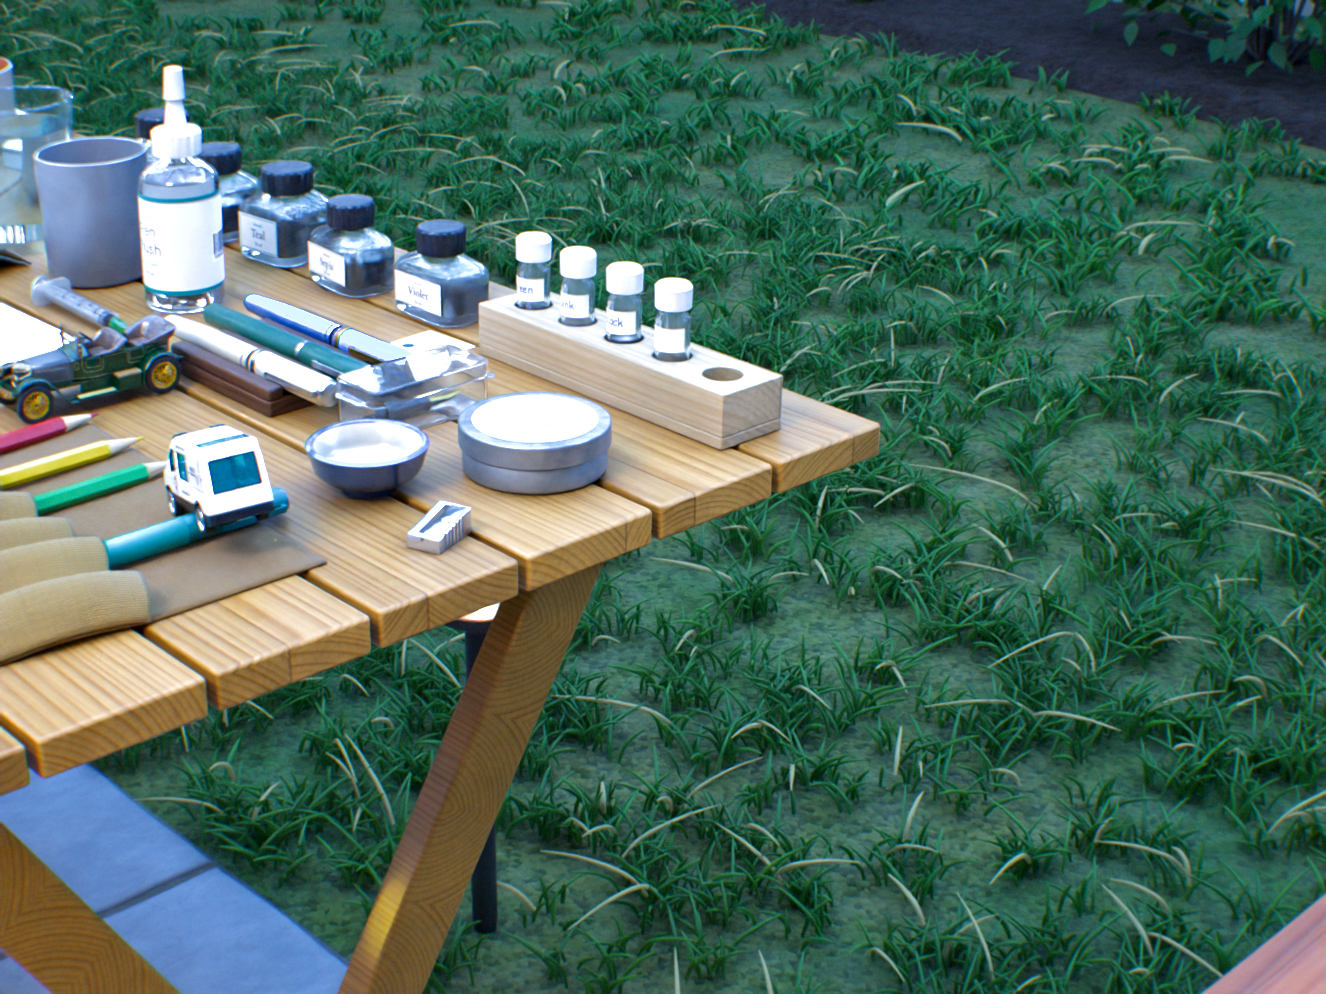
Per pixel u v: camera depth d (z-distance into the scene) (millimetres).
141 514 845
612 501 870
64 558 772
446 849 1018
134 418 943
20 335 1033
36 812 1917
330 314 1080
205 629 756
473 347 1037
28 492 834
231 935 1753
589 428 882
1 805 1925
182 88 1045
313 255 1118
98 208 1091
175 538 808
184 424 937
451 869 1025
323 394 929
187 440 809
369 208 1101
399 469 853
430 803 1014
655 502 871
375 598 783
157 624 759
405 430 886
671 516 873
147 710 709
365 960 1014
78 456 883
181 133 1045
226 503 791
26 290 1109
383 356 970
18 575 759
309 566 804
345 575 800
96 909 1781
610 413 961
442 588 793
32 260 1159
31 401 932
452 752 1013
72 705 702
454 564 812
